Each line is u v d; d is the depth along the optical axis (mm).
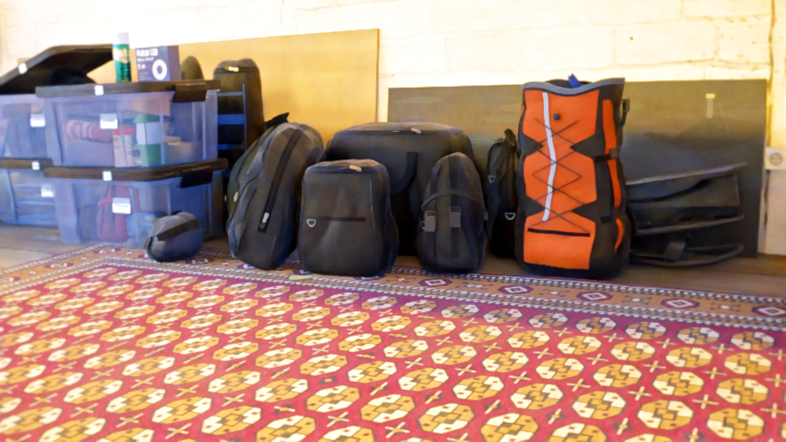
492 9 2783
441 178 2290
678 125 2509
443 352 1662
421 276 2316
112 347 1765
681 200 2308
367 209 2279
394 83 3024
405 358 1635
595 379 1482
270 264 2439
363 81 3043
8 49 4136
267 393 1474
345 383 1509
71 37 3876
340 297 2119
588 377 1494
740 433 1232
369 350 1692
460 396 1428
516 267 2412
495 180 2496
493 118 2822
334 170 2309
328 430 1306
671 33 2506
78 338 1837
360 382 1512
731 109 2429
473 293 2112
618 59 2602
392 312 1965
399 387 1480
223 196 3126
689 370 1506
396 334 1794
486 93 2833
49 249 2942
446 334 1780
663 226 2373
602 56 2625
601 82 2131
